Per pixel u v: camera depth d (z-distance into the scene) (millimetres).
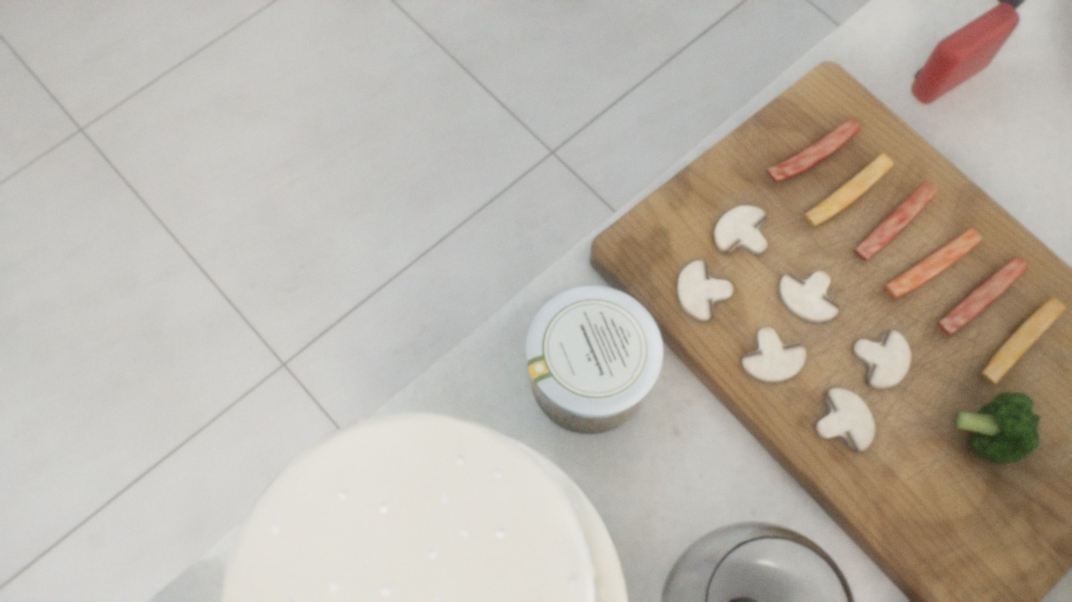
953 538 628
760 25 1932
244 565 423
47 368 1642
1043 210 743
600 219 1765
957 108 776
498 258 1733
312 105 1844
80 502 1560
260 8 1925
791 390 663
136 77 1860
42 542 1536
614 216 734
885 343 671
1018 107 777
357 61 1883
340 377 1645
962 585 617
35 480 1572
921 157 733
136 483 1573
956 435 653
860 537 632
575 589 421
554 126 1837
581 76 1879
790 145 735
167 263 1718
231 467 1585
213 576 632
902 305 688
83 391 1628
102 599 1505
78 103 1837
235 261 1721
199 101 1843
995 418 627
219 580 631
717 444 670
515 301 707
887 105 776
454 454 443
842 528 646
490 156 1810
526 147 1819
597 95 1864
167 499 1564
